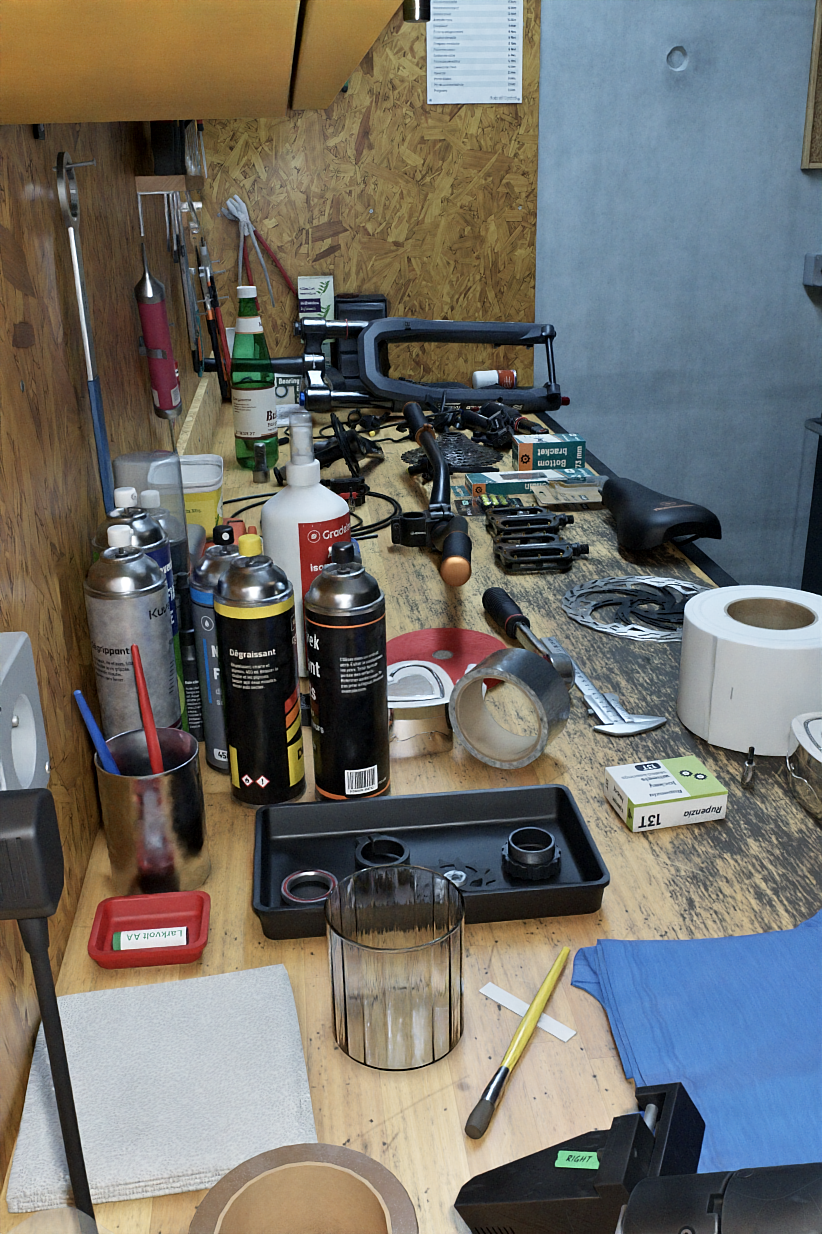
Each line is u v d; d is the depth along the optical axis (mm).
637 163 2506
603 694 1081
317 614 843
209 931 761
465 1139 591
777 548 2904
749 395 2740
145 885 788
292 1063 627
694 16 2402
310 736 1024
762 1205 364
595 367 2672
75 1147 456
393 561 1481
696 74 2448
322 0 195
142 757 827
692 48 2426
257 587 842
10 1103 593
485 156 2452
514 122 2432
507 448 2072
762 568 2921
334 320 2293
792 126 2511
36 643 720
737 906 775
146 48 232
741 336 2682
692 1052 627
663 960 699
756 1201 366
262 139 2389
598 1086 624
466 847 848
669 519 1425
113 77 293
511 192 2486
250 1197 512
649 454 2769
